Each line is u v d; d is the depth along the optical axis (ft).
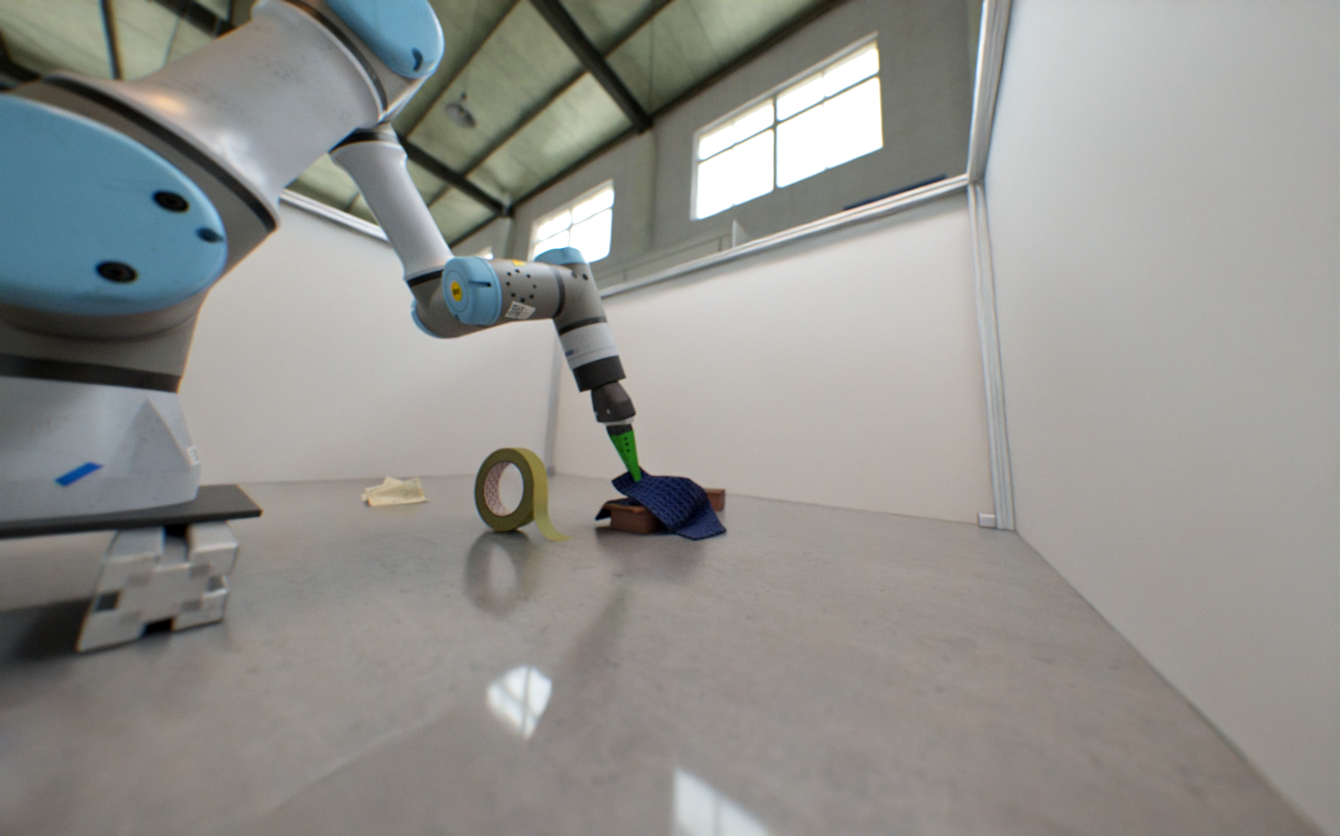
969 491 1.796
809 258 2.464
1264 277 0.350
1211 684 0.453
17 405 0.671
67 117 0.518
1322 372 0.302
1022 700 0.494
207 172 0.642
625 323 3.437
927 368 1.976
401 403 2.788
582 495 2.212
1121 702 0.497
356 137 1.095
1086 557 0.832
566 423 3.734
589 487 2.607
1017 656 0.603
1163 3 0.466
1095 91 0.657
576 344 1.342
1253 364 0.367
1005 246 1.479
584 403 3.614
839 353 2.257
